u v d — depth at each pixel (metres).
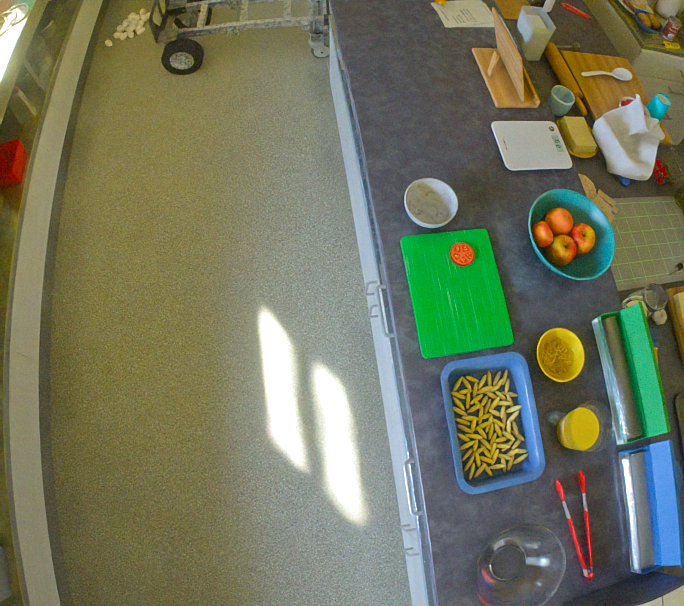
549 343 1.094
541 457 0.972
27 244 1.973
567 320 1.134
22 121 2.043
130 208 2.346
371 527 1.885
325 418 2.032
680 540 0.830
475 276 1.157
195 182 2.394
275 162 2.434
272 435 2.005
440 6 1.501
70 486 1.894
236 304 2.188
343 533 1.875
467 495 1.002
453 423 0.998
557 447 1.034
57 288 2.201
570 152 1.402
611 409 1.057
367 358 2.118
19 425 1.716
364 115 1.320
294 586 1.795
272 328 2.155
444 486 1.009
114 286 2.208
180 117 2.537
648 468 0.954
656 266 1.294
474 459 1.021
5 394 1.634
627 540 0.952
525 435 1.025
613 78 1.519
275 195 2.370
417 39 1.436
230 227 2.312
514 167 1.254
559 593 0.917
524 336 1.120
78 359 2.089
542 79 1.528
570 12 1.688
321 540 1.864
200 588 1.776
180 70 2.600
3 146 1.890
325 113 2.543
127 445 1.970
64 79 2.348
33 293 2.002
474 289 1.146
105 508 1.871
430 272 1.158
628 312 1.059
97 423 1.996
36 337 1.987
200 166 2.426
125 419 2.007
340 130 2.412
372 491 1.935
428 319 1.121
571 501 0.991
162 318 2.161
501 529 0.975
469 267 1.164
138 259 2.255
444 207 1.205
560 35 1.624
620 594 0.834
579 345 1.069
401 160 1.271
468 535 0.972
